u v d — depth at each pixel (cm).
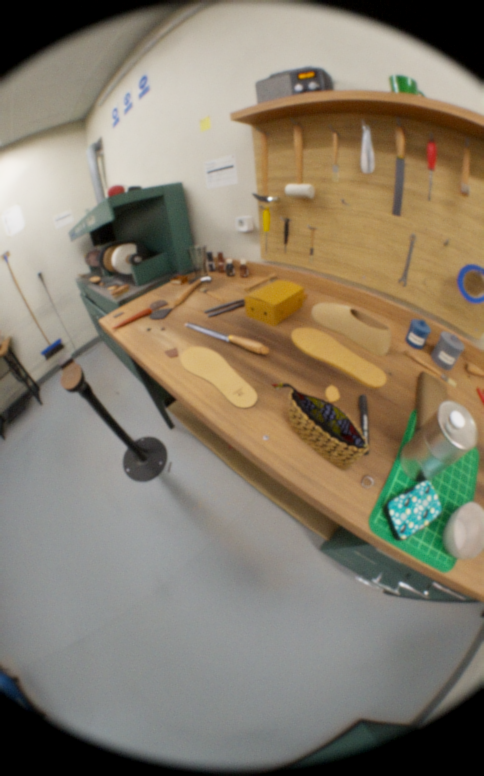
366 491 30.1
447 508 23.4
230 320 68.6
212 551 93.2
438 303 48.0
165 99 43.3
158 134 65.2
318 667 39.3
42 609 49.2
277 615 66.2
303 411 33.6
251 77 24.8
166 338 65.1
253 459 39.5
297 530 97.3
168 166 80.9
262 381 49.3
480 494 22.4
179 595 75.6
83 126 75.3
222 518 105.8
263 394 46.7
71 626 48.1
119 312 85.1
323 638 52.4
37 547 81.5
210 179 75.1
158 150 74.6
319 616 62.3
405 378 45.7
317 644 50.4
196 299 82.7
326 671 36.2
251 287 83.7
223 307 75.3
